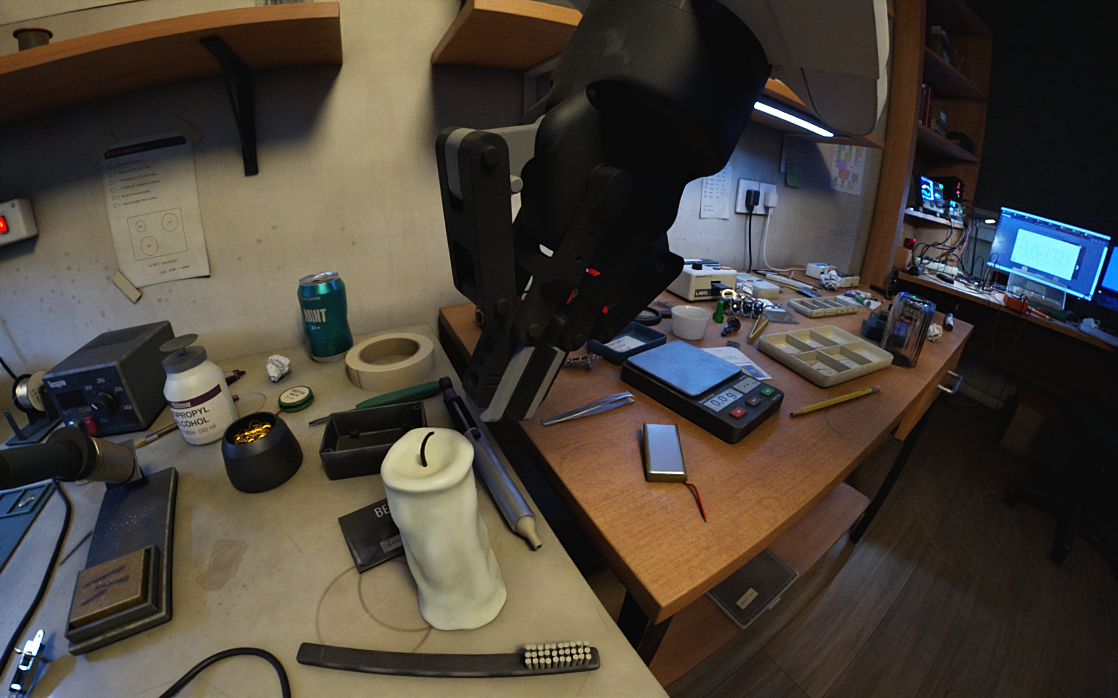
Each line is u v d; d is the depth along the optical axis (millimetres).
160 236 384
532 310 135
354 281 559
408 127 507
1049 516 861
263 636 162
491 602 196
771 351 473
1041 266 1084
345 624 181
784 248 1059
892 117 1121
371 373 412
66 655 101
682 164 139
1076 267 932
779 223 1003
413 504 153
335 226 514
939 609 707
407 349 502
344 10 391
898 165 1162
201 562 194
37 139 234
